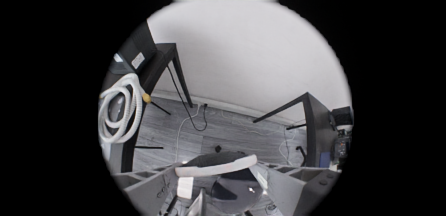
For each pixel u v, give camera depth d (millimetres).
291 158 1058
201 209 397
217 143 910
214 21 220
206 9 169
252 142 994
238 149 938
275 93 626
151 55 205
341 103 402
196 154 833
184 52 379
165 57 245
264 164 66
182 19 199
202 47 352
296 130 1217
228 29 253
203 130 915
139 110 150
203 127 923
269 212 758
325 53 186
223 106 935
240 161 63
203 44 335
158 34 243
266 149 1008
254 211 742
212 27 248
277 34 225
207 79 609
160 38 268
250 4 138
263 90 628
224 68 488
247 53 361
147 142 732
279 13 139
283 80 473
